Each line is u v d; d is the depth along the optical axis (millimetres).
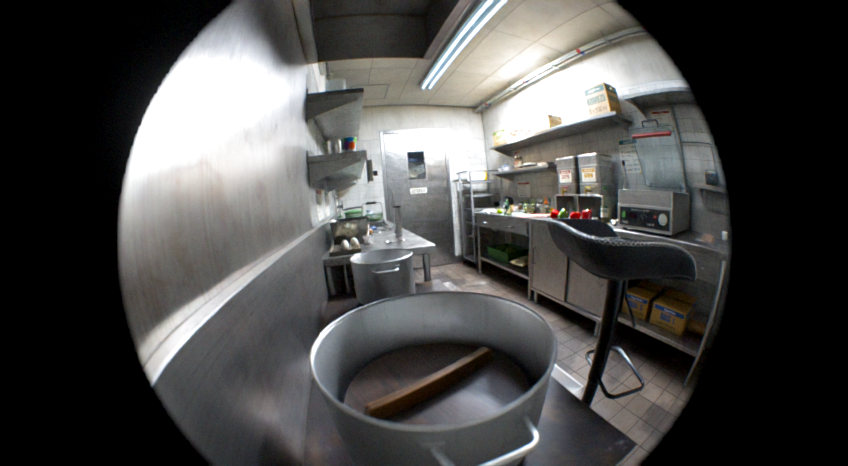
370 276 909
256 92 420
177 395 98
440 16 911
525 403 213
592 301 1598
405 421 306
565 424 356
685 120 865
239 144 369
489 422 195
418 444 193
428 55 1111
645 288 1313
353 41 1033
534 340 382
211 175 273
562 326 1798
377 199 3601
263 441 216
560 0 964
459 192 3904
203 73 187
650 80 1054
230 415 174
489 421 195
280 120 644
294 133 847
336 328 408
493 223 2902
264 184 522
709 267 624
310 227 1117
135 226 107
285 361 419
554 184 2575
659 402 690
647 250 401
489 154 3830
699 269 704
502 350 470
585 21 1129
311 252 915
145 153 109
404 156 3607
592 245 468
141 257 116
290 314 527
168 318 149
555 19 1247
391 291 924
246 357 268
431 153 3702
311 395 509
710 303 821
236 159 361
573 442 304
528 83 2572
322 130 1688
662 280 1366
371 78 2464
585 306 1671
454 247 4004
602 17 960
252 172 444
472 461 204
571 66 1851
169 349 120
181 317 175
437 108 3619
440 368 430
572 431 332
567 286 1867
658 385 817
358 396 361
